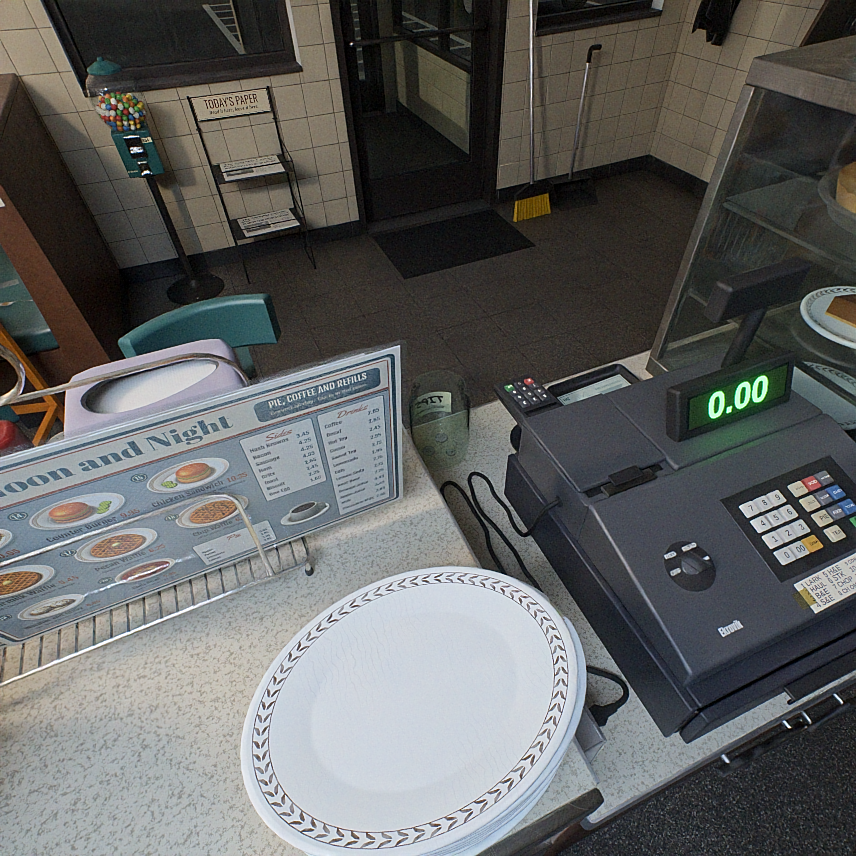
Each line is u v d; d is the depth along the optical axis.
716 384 0.721
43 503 0.412
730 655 0.594
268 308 1.236
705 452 0.725
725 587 0.630
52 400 2.179
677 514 0.671
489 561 0.840
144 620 0.569
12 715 0.548
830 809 1.371
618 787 0.634
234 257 3.358
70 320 2.134
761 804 1.378
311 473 0.532
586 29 3.317
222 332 1.256
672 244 3.348
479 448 1.005
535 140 3.650
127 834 0.477
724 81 3.396
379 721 0.446
